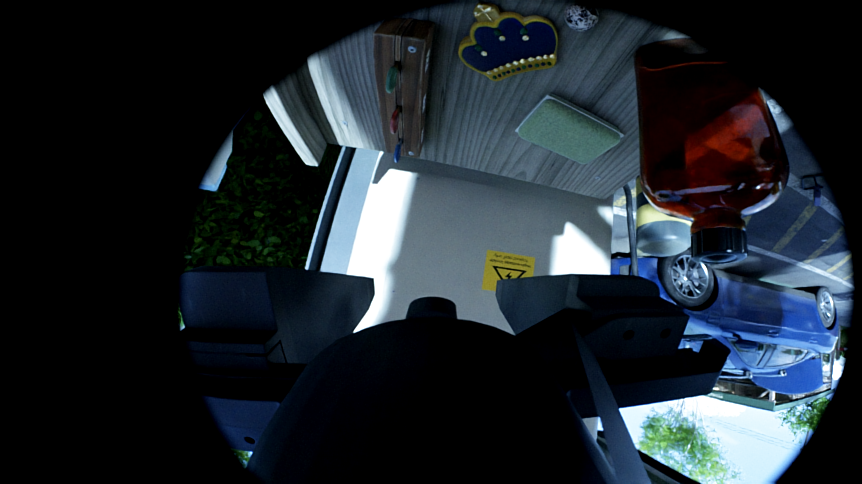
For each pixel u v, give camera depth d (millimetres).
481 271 617
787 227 2044
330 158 1565
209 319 62
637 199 643
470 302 601
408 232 588
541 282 104
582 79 256
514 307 129
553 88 272
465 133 357
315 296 86
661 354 81
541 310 105
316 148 360
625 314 75
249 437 65
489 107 307
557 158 395
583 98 281
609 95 272
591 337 73
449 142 379
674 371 82
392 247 575
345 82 271
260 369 62
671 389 79
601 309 74
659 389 78
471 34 207
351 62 243
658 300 86
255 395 60
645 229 599
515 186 670
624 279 85
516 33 204
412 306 56
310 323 84
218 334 61
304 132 317
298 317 78
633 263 1352
